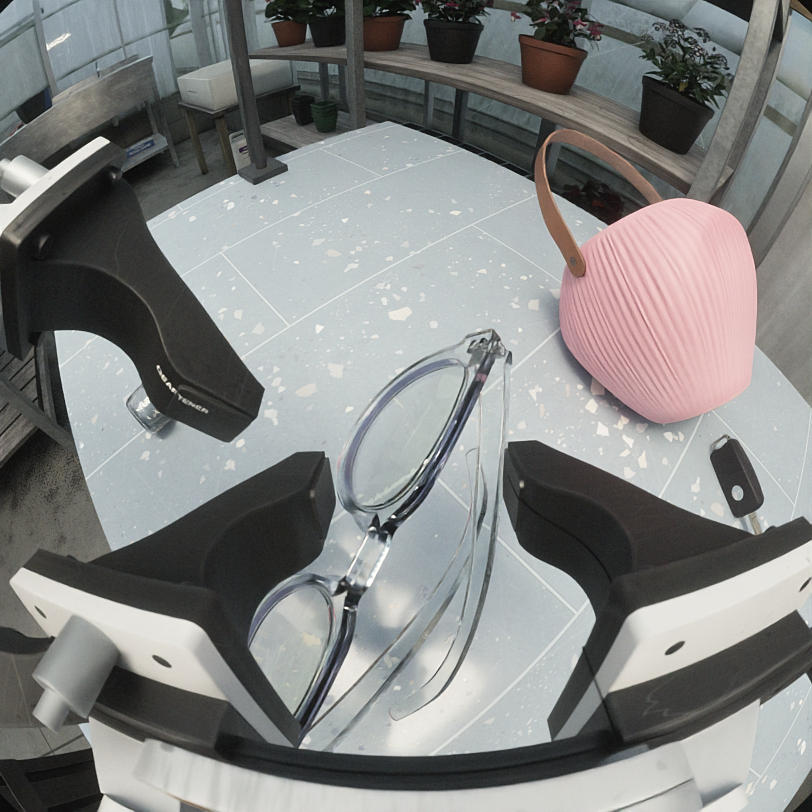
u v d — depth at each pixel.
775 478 0.265
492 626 0.220
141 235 0.073
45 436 1.016
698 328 0.190
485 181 0.487
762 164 1.144
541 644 0.212
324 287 0.365
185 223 0.438
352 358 0.322
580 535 0.077
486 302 0.359
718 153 0.300
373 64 0.648
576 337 0.279
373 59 0.662
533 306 0.359
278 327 0.339
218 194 0.474
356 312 0.348
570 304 0.275
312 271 0.377
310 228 0.418
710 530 0.055
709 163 0.320
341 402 0.301
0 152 0.925
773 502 0.253
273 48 0.941
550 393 0.309
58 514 0.881
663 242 0.189
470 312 0.351
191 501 0.256
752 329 0.208
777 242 0.577
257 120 0.421
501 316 0.350
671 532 0.057
